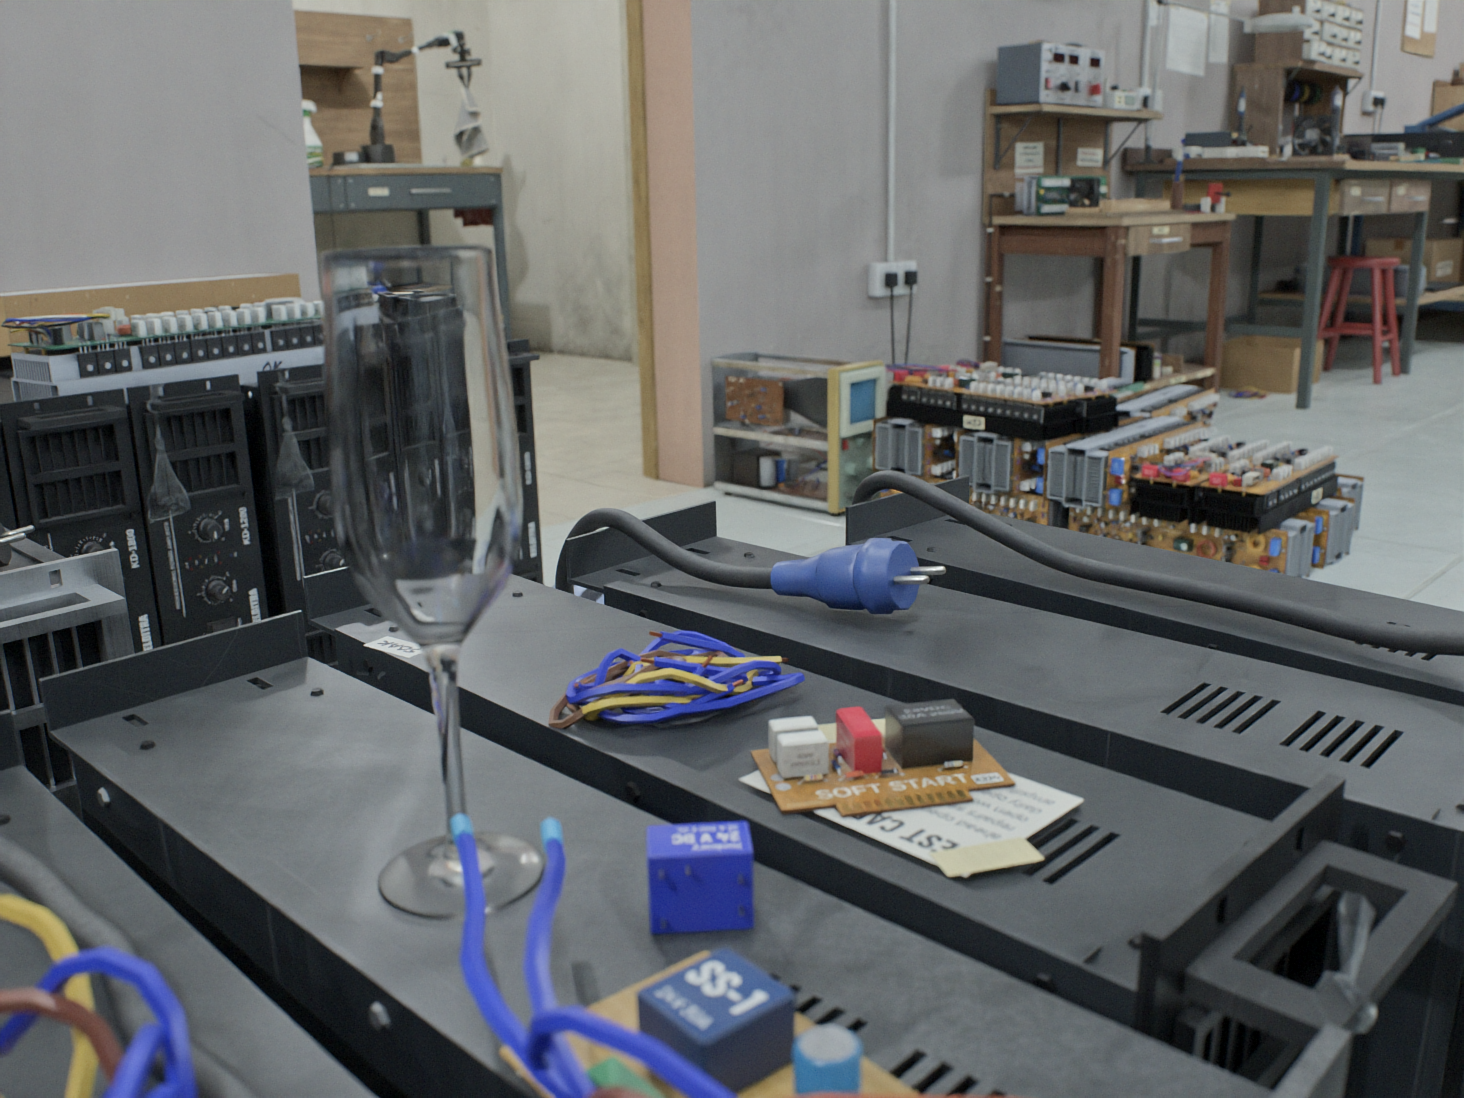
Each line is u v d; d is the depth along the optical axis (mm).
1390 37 6007
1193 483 2277
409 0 5479
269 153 2237
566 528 2820
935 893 424
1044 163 3971
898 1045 353
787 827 471
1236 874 389
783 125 3149
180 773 531
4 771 535
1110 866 444
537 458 3577
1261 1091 330
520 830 479
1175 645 656
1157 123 4496
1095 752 555
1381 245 5968
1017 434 2491
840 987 380
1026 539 780
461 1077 355
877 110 3393
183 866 479
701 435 3139
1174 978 368
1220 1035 425
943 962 391
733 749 546
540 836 474
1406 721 556
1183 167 4202
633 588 760
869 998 374
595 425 4068
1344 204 4001
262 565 1727
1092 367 3750
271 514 1673
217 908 463
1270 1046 437
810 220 3281
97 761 536
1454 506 2854
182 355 1584
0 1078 343
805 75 3173
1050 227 3706
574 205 5622
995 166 3777
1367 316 6409
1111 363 3616
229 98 2167
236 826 485
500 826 482
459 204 5128
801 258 3282
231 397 1543
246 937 449
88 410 1462
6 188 1943
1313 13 4661
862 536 866
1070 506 2436
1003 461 2519
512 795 507
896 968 389
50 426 1400
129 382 1529
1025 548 778
